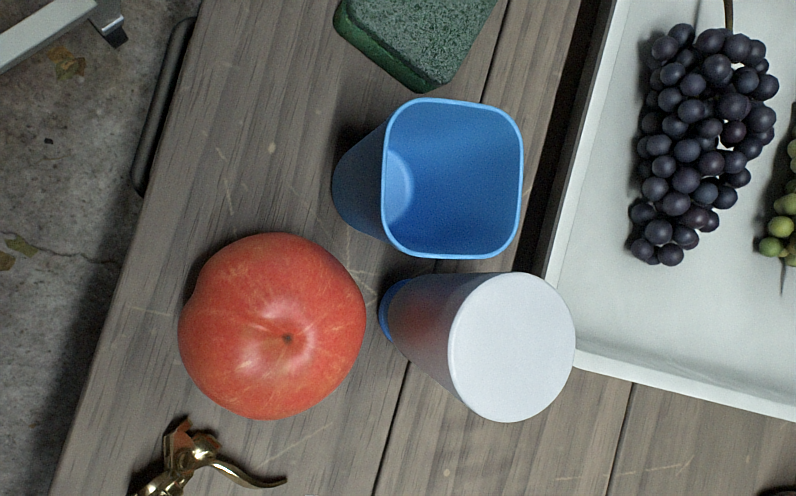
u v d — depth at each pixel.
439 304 0.277
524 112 0.390
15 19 0.988
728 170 0.381
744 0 0.442
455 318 0.257
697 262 0.440
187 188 0.322
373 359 0.362
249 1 0.329
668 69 0.381
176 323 0.323
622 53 0.409
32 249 1.008
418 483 0.376
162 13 1.060
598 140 0.406
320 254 0.286
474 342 0.259
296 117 0.340
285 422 0.345
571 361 0.278
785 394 0.458
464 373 0.258
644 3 0.413
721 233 0.446
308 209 0.344
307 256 0.279
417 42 0.328
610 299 0.415
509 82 0.386
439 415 0.379
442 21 0.333
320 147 0.345
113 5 0.882
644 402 0.434
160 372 0.321
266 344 0.266
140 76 1.052
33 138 1.003
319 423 0.352
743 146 0.384
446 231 0.316
